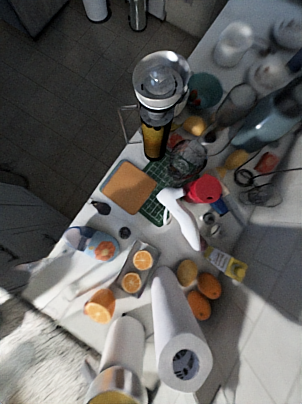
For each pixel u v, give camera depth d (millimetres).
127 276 373
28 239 691
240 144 423
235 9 525
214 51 489
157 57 205
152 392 381
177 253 418
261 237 355
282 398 182
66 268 410
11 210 826
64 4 1583
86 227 385
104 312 326
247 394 213
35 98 1469
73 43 1553
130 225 427
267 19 522
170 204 361
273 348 217
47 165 1385
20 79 1493
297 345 197
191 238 326
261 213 402
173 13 1470
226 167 428
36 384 370
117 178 437
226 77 491
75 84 1493
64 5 1588
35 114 1448
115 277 408
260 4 529
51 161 1390
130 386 232
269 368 209
